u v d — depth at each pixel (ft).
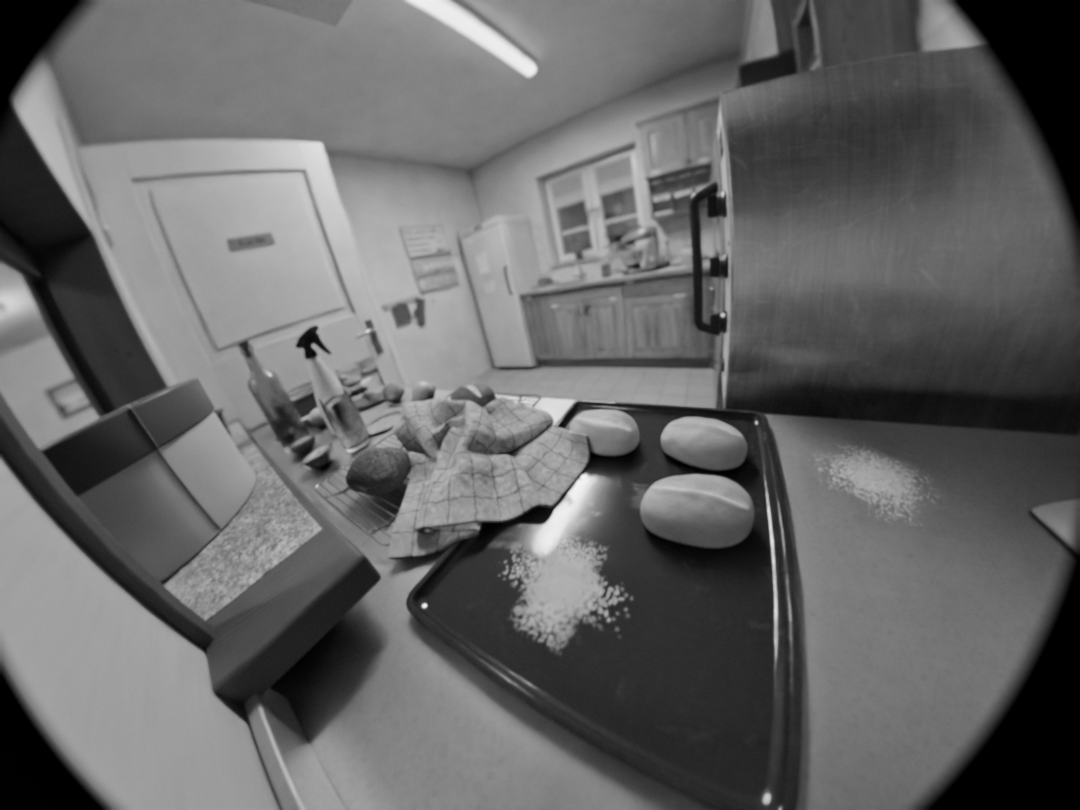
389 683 0.621
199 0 1.698
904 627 0.397
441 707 0.557
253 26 2.358
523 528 1.028
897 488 0.684
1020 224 0.480
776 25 1.908
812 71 0.698
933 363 0.857
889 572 0.507
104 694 0.205
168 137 3.364
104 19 1.257
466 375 11.377
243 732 0.395
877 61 0.558
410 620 0.787
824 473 0.855
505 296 10.166
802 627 0.504
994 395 0.717
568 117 7.760
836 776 0.259
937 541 0.499
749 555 0.703
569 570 0.830
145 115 2.700
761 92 0.833
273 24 2.465
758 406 1.440
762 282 1.183
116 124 2.507
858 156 0.751
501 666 0.619
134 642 0.325
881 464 0.785
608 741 0.417
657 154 6.434
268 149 3.058
